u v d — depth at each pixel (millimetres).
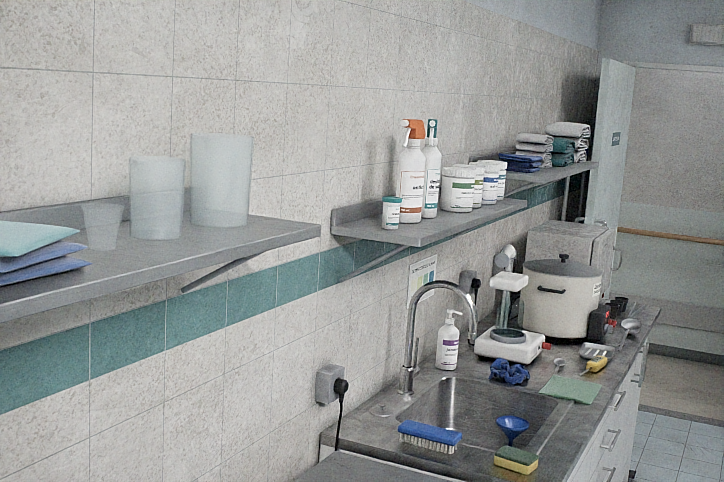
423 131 2255
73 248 1054
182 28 1513
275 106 1834
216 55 1616
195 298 1664
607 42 4977
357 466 2117
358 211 2258
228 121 1683
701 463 4453
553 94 4114
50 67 1248
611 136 4442
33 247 966
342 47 2075
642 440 4719
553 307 3229
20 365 1275
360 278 2358
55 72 1259
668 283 6280
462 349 3075
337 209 2148
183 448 1695
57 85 1266
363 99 2220
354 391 2428
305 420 2171
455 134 2906
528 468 2078
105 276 1041
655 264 6302
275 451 2048
